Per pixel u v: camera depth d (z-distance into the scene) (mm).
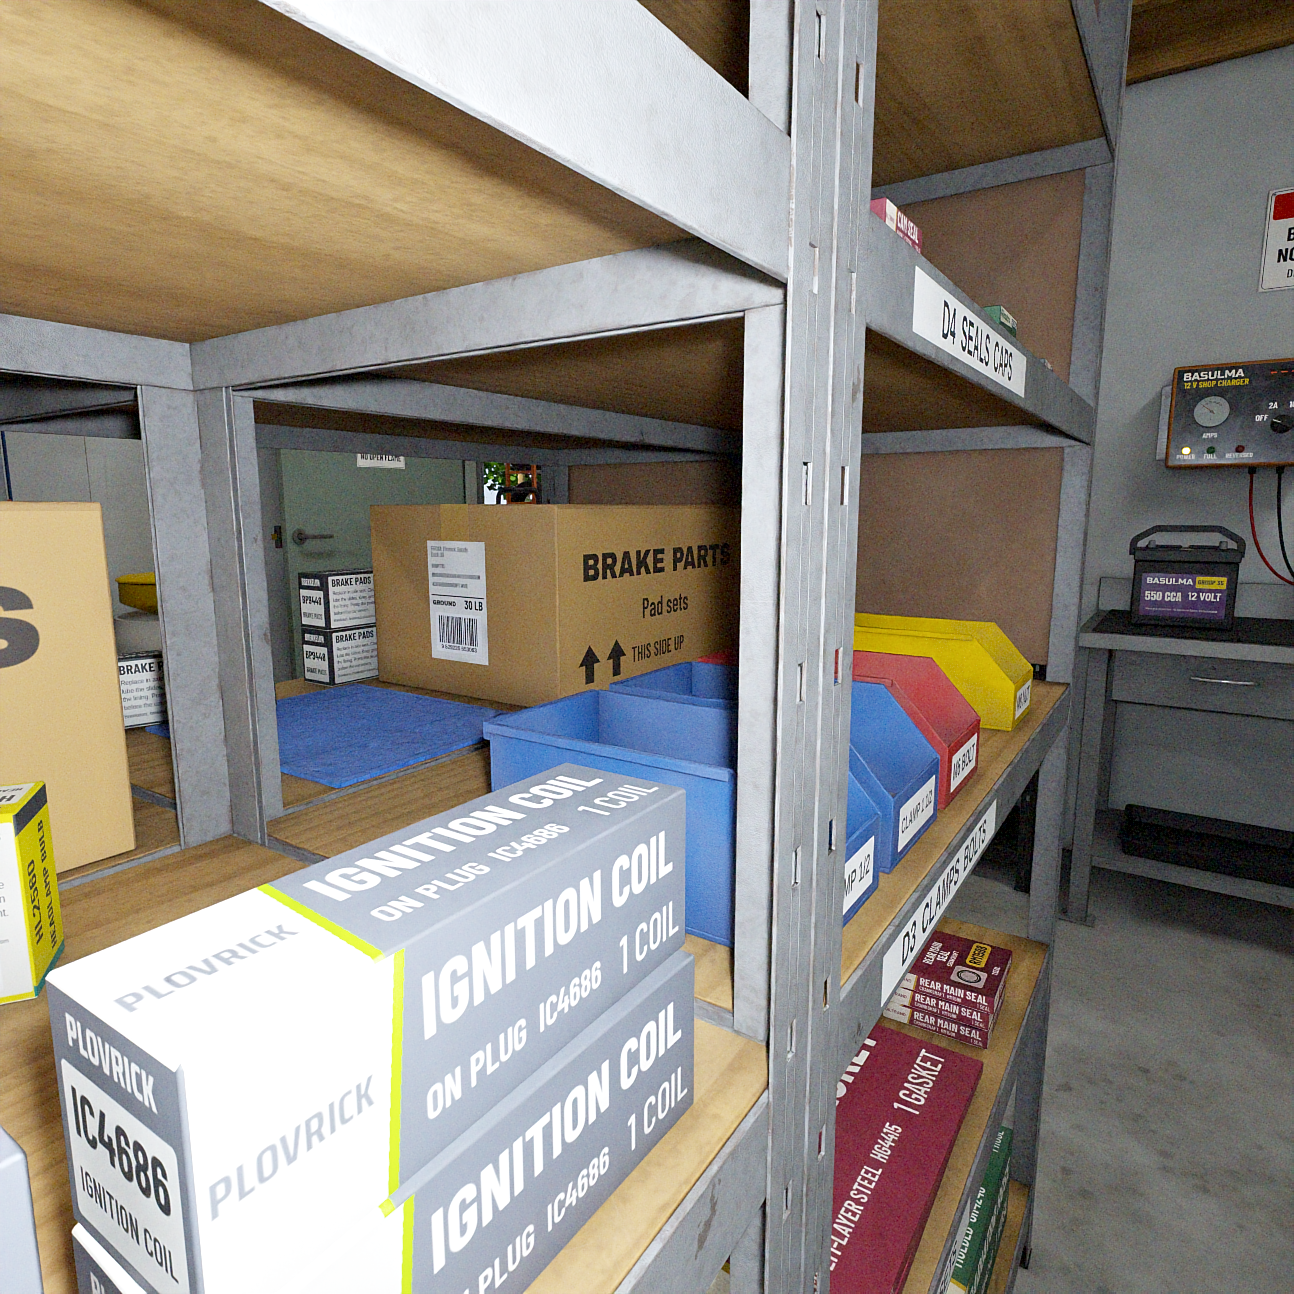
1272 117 2180
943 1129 784
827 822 356
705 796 440
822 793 348
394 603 1086
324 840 588
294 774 730
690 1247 284
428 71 152
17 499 2712
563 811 289
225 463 549
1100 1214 1311
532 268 375
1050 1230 1282
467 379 699
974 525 1161
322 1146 187
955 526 1175
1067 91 898
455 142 246
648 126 209
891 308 374
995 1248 1099
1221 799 2441
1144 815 2447
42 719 519
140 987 184
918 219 1149
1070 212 1048
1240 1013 1830
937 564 1196
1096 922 2228
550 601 935
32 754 516
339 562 3476
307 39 192
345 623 1102
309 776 718
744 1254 391
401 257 358
